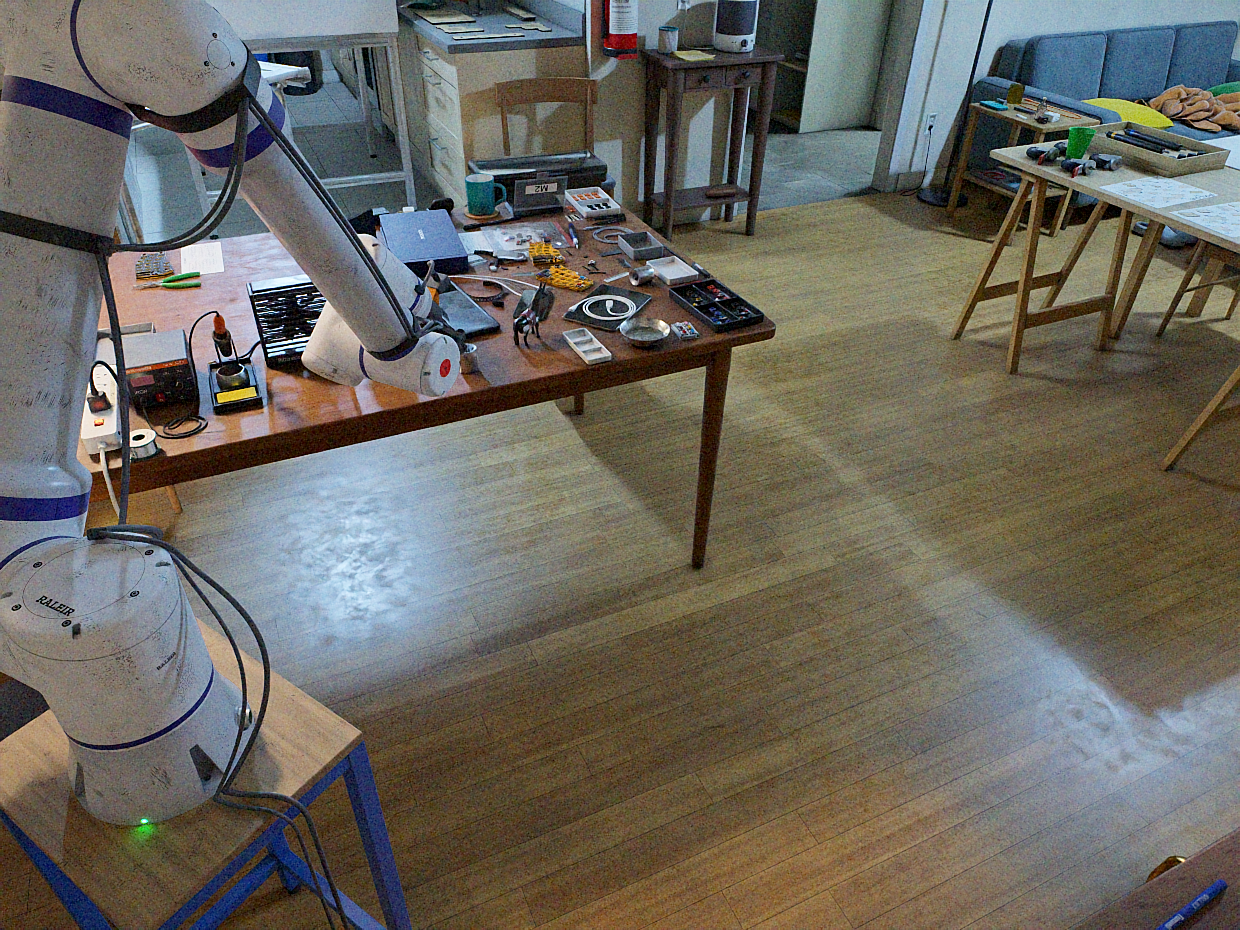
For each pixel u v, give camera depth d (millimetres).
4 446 909
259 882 1520
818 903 1633
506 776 1837
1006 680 2079
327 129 5057
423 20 4014
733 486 2676
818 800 1808
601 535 2475
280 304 1709
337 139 5551
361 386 1677
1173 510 2630
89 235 908
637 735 1928
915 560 2420
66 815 966
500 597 2265
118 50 819
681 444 2855
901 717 1984
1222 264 3586
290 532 2455
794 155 5503
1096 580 2370
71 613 832
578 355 1797
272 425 1561
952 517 2578
